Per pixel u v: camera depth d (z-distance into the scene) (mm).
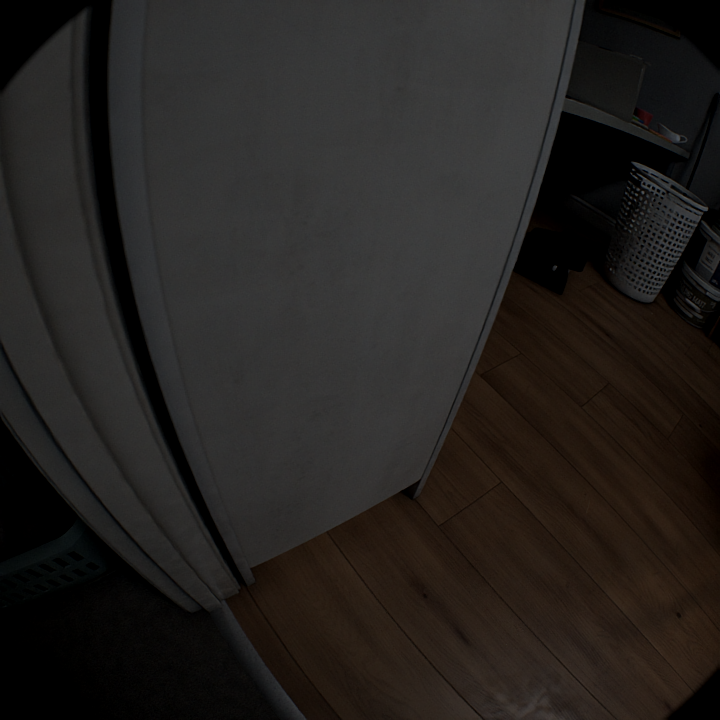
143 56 133
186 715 446
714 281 1357
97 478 270
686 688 471
